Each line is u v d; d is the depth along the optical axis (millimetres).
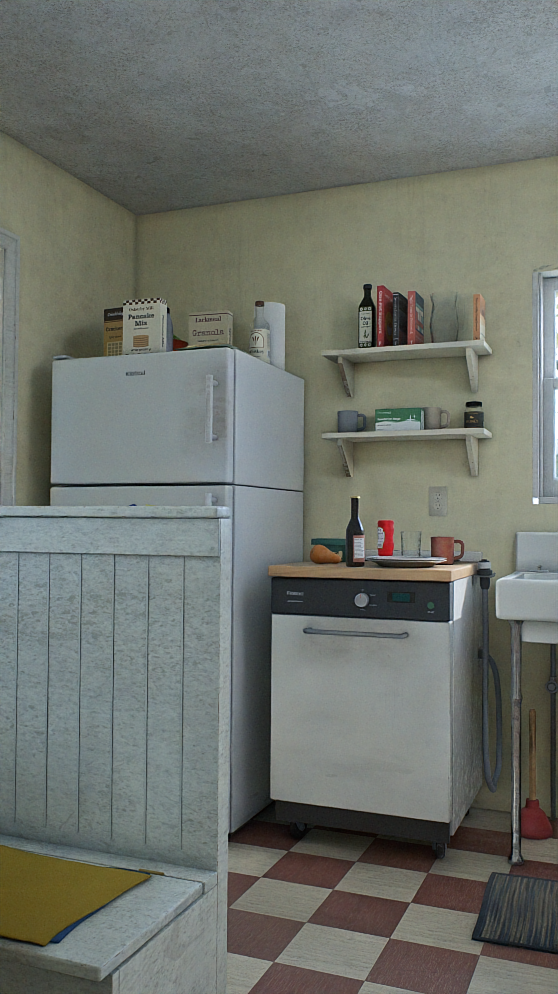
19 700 1756
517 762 2773
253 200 3740
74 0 2319
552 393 3308
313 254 3631
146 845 1639
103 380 3090
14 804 1752
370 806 2779
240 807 2986
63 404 3150
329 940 2253
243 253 3751
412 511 3445
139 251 3945
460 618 2856
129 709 1661
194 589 1616
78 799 1697
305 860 2787
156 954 1379
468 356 3234
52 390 3171
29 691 1748
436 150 3237
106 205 3724
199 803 1600
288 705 2892
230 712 2915
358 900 2494
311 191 3642
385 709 2770
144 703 1649
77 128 3077
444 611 2705
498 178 3356
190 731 1611
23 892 1478
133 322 3171
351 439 3435
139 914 1408
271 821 3149
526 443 3290
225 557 1619
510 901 2481
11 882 1518
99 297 3673
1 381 3100
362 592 2805
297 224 3661
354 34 2471
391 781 2756
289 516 3423
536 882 2614
